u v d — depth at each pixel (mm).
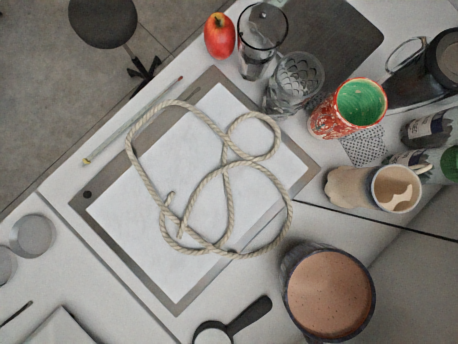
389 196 236
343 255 244
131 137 286
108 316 289
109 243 276
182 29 1268
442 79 193
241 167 282
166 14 1275
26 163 1209
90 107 1233
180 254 274
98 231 277
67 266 294
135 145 285
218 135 285
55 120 1227
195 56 316
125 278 293
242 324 274
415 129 280
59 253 295
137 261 273
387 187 242
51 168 1207
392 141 307
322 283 279
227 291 292
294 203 300
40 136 1220
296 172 282
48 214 299
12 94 1238
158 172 281
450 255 227
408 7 322
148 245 275
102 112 1231
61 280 293
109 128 308
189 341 287
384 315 232
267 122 288
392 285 251
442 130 247
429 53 195
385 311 234
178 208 278
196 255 265
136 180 281
